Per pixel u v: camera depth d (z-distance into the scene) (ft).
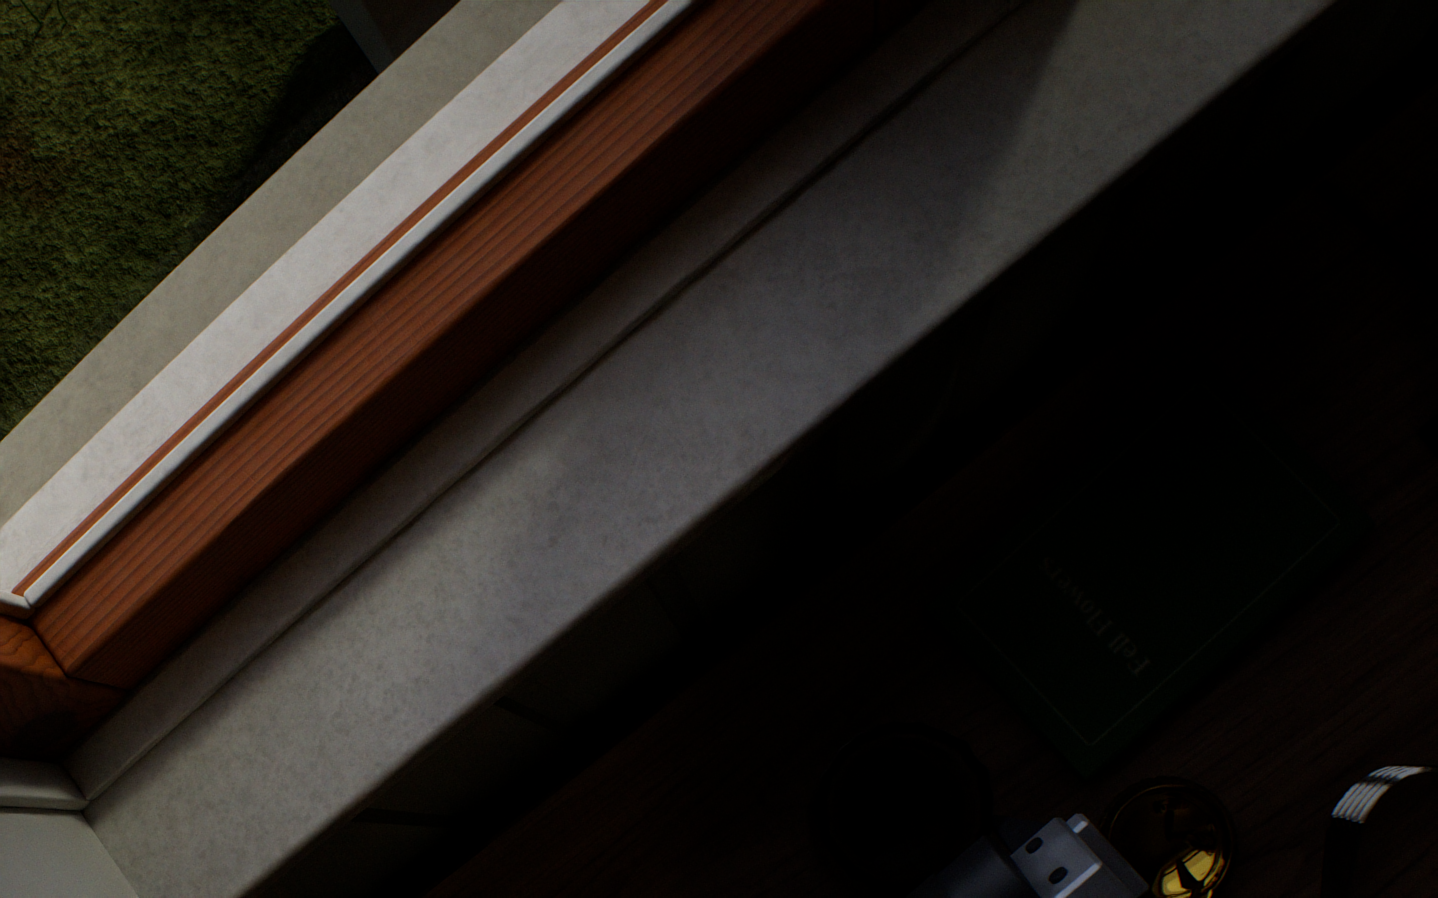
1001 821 1.715
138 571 1.649
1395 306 1.984
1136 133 1.372
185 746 1.834
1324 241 2.022
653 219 1.544
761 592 2.583
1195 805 2.094
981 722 2.276
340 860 2.356
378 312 1.527
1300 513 2.016
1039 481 2.223
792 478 1.975
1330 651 2.054
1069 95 1.397
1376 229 1.950
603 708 2.615
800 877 2.401
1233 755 2.121
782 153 1.501
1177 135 1.369
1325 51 1.693
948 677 2.295
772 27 1.350
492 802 2.754
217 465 1.607
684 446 1.581
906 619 2.318
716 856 2.456
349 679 1.747
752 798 2.429
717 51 1.374
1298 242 2.038
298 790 1.777
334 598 1.751
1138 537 2.116
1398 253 1.931
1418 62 2.102
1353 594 2.036
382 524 1.700
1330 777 2.062
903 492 2.594
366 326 1.533
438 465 1.671
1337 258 2.015
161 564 1.638
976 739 2.281
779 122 1.521
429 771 2.187
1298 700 2.077
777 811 2.413
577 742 2.759
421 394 1.596
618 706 2.692
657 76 1.399
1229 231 2.359
